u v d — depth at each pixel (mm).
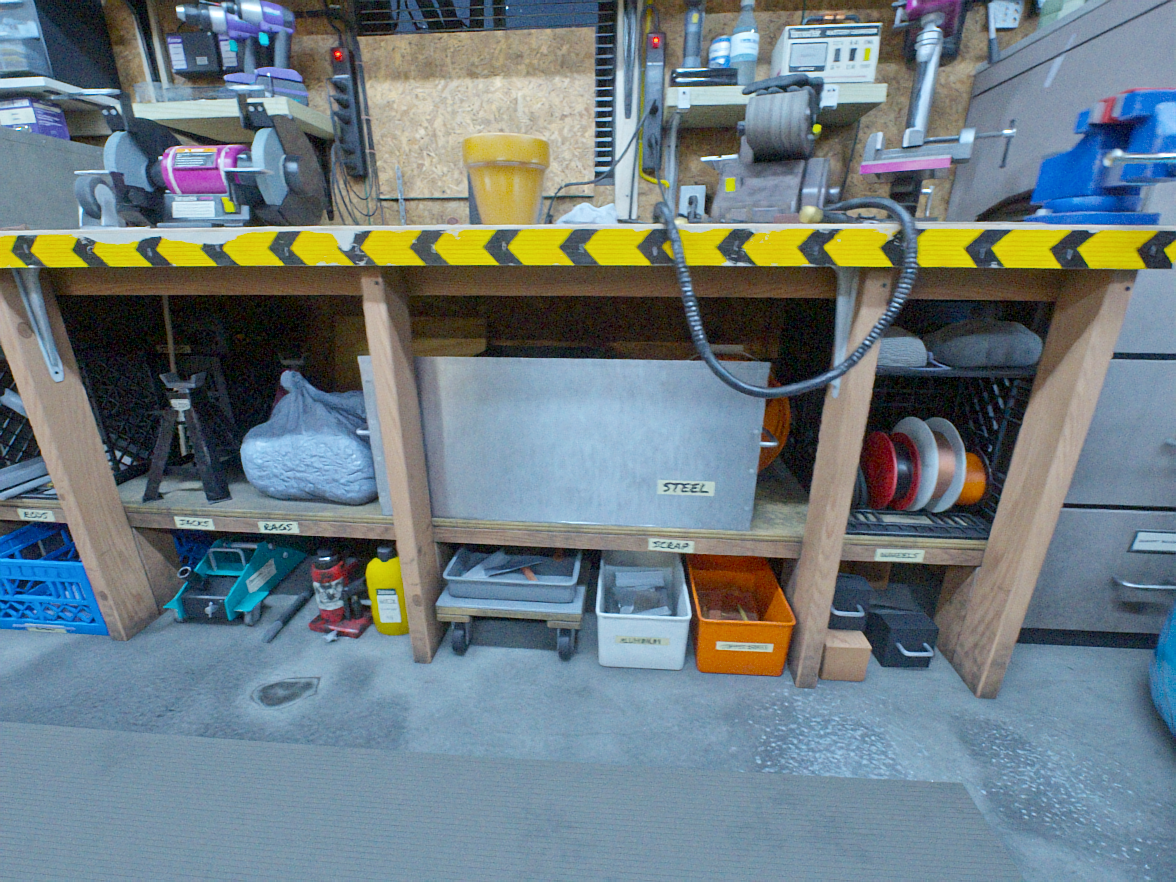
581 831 753
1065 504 1021
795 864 710
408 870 703
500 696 996
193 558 1443
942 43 1152
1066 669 1058
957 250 709
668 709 967
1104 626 1085
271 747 882
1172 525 1000
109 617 1112
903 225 689
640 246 743
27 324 925
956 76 1294
